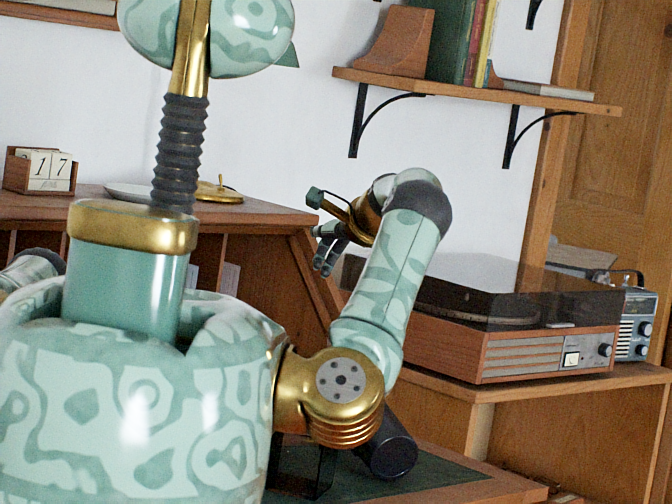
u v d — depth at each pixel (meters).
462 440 2.638
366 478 2.068
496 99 2.873
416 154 3.054
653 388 3.106
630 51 4.189
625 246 4.199
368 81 2.770
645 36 4.160
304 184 2.840
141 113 2.527
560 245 4.111
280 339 1.481
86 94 2.439
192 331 1.406
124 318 1.327
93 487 1.267
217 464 1.315
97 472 1.265
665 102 4.124
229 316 1.399
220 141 2.667
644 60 4.163
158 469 1.277
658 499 4.171
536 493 2.152
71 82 2.413
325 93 2.831
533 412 3.298
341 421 1.466
